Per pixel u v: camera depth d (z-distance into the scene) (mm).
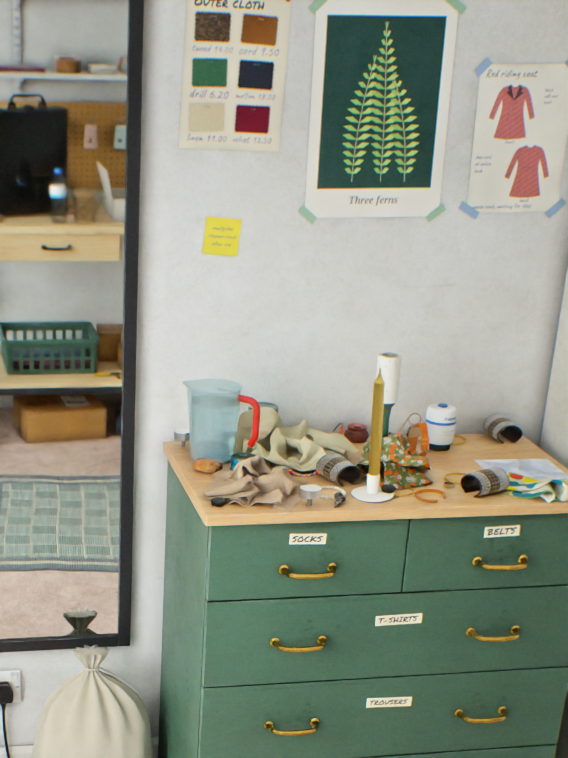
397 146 2920
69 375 2995
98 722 3173
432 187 2972
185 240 2927
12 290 2892
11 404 3000
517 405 3240
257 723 2945
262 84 2812
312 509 2745
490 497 2843
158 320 2993
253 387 3100
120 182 2835
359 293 3049
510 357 3183
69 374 2994
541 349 3188
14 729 3378
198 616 2879
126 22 2703
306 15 2772
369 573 2833
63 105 2749
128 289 2926
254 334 3046
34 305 2914
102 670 3350
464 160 2961
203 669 2866
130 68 2732
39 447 3055
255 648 2862
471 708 3030
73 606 3243
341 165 2916
